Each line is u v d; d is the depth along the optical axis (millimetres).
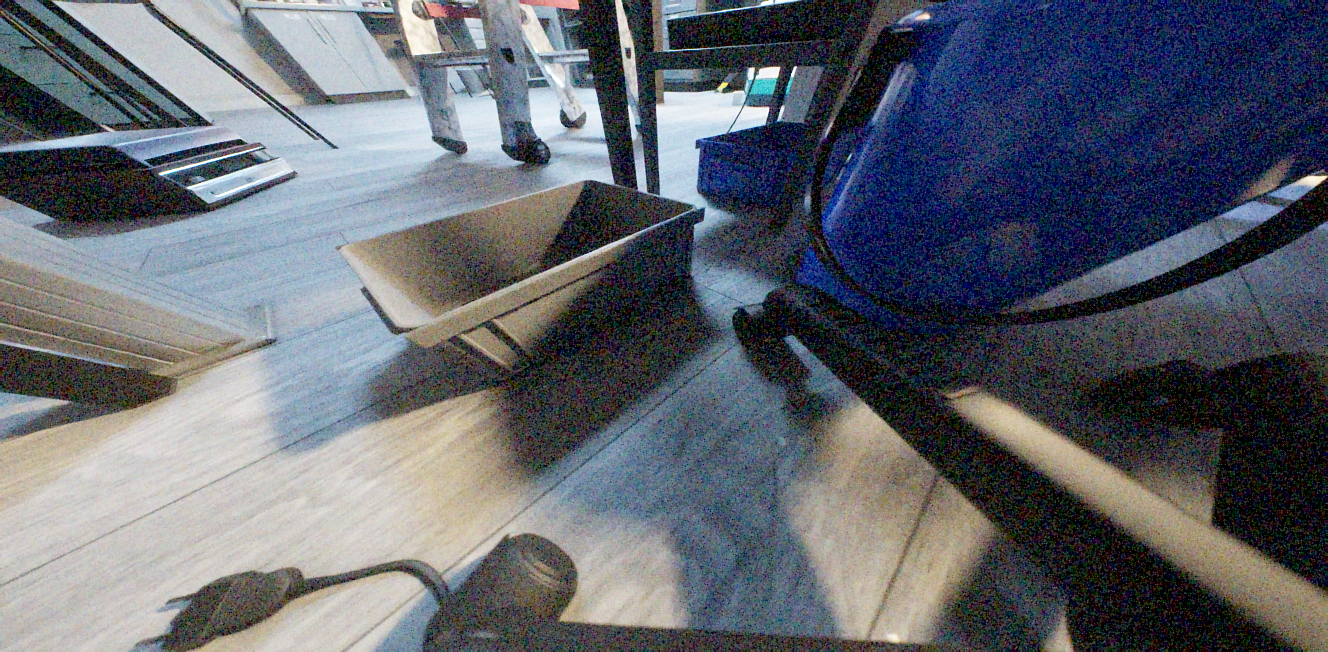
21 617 158
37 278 210
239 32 2636
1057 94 129
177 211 650
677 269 344
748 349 284
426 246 297
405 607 155
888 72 671
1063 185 149
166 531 186
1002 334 286
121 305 243
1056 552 99
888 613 147
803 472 198
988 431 113
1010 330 290
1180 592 77
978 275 208
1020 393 237
